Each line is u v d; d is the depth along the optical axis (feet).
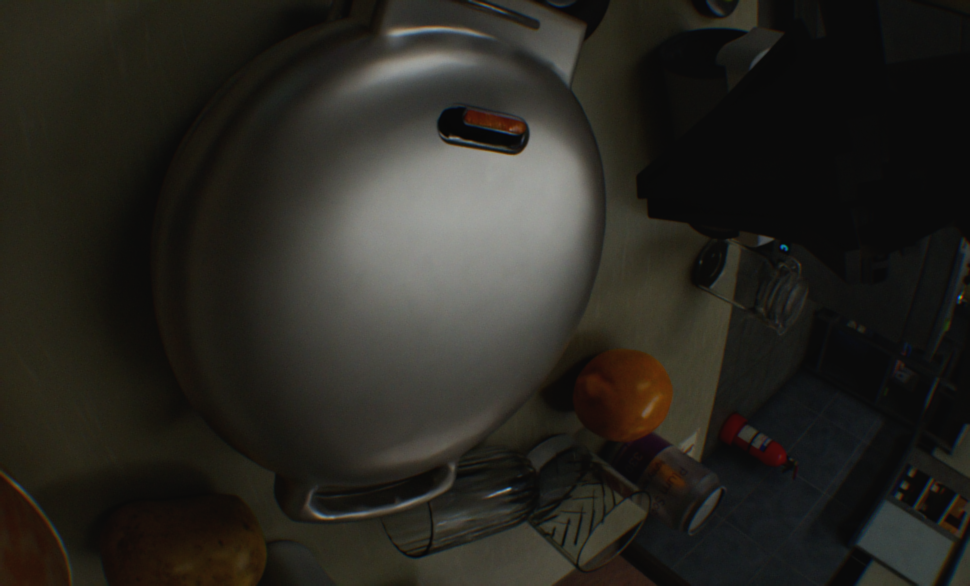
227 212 0.583
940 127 0.437
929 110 0.442
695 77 1.150
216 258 0.594
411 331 0.782
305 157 0.602
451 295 0.800
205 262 0.591
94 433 0.814
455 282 0.795
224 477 1.019
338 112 0.607
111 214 0.721
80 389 0.775
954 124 0.428
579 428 1.702
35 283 0.672
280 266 0.631
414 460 0.903
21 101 0.562
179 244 0.586
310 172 0.611
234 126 0.574
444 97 0.674
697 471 1.648
